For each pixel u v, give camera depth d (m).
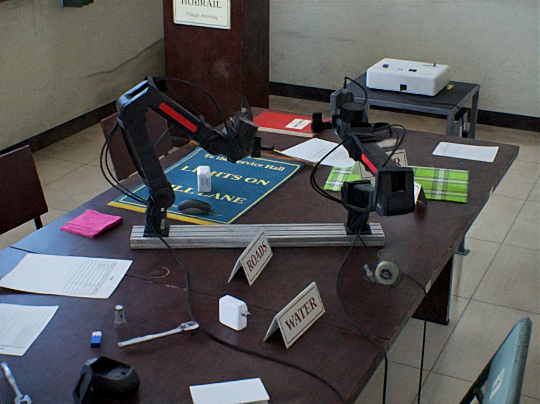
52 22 5.374
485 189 2.907
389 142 3.329
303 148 3.262
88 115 5.845
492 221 4.516
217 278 2.326
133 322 2.118
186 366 1.948
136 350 2.006
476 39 5.817
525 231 4.407
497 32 5.743
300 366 1.939
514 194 4.849
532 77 5.742
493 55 5.804
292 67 6.461
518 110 5.853
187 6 5.176
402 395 3.133
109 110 6.050
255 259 2.347
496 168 3.086
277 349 2.013
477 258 4.129
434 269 2.381
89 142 5.594
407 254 2.463
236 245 2.492
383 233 2.519
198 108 5.381
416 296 2.244
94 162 5.265
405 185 2.271
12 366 1.944
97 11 5.757
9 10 5.023
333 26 6.218
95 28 5.768
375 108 6.279
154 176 2.427
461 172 3.036
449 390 3.163
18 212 2.975
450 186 2.918
